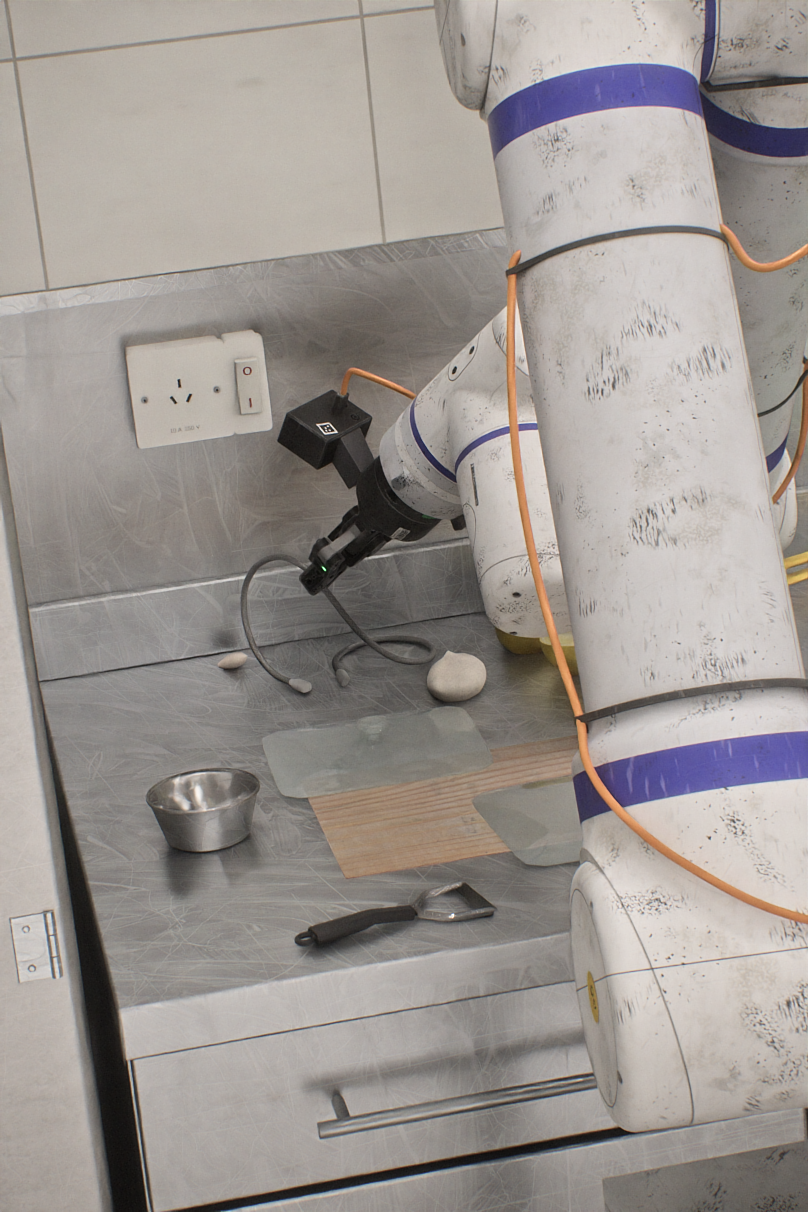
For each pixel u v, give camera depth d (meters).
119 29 2.540
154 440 2.612
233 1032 2.041
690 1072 1.652
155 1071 2.070
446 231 2.645
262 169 2.598
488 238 2.652
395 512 2.437
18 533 2.650
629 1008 1.641
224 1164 2.101
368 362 2.665
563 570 1.764
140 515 2.667
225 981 2.045
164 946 2.110
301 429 2.467
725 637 1.699
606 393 1.730
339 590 2.705
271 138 2.591
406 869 2.195
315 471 2.685
